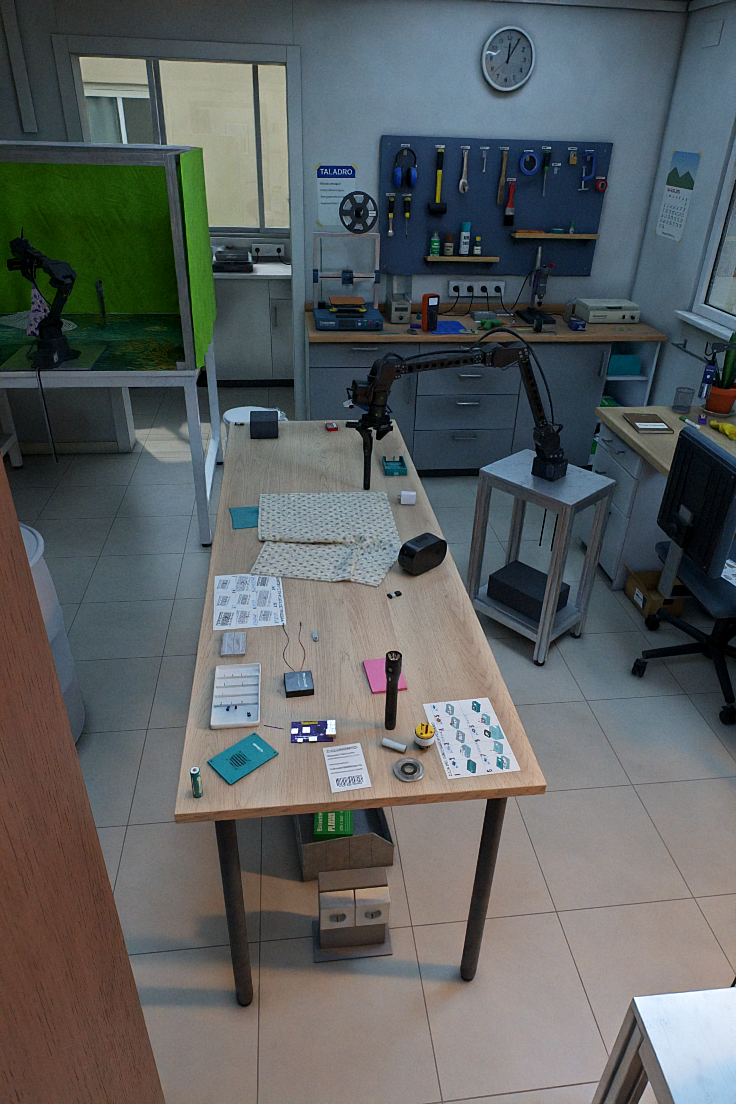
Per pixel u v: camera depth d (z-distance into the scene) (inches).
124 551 138.04
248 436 112.46
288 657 65.94
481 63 146.10
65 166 141.75
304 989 68.94
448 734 58.09
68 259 149.82
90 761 92.63
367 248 162.15
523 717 101.99
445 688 62.91
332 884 67.82
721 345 115.80
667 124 156.09
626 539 125.72
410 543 77.99
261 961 71.12
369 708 60.45
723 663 106.23
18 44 135.34
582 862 81.91
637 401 169.89
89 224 147.53
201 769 54.20
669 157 155.77
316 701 61.00
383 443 111.63
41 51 137.07
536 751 96.44
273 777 53.74
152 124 206.27
